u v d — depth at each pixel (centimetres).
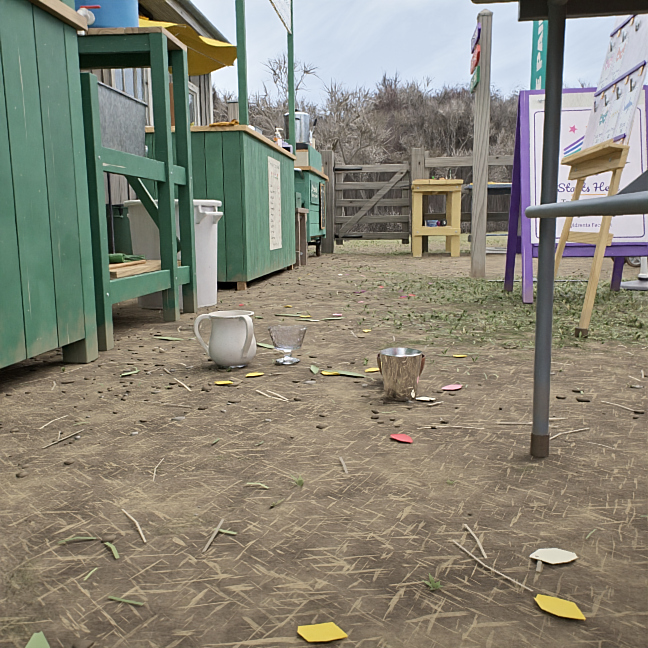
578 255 305.3
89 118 192.7
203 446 114.3
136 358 190.7
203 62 747.2
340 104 4634.0
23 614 66.1
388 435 119.0
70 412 136.4
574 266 549.9
